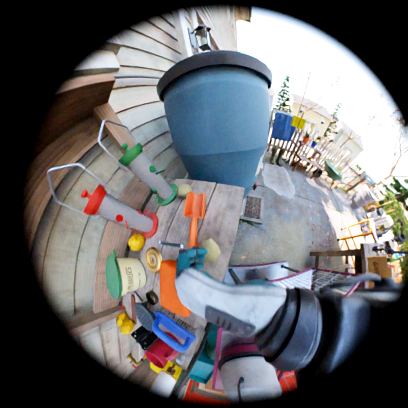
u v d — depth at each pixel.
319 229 0.780
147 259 0.184
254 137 0.221
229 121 0.163
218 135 0.202
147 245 0.217
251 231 0.993
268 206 1.127
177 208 0.282
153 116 0.196
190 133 0.199
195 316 0.095
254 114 0.148
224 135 0.202
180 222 0.254
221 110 0.132
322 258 0.537
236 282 0.393
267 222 1.019
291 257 0.726
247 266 0.698
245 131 0.195
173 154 0.494
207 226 0.240
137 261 0.165
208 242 0.174
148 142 0.270
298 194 1.161
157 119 0.233
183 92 0.076
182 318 0.085
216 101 0.108
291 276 0.308
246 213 1.080
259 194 1.240
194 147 0.245
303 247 0.741
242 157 0.288
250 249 0.887
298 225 0.912
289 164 1.461
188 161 0.330
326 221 0.795
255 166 0.376
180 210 0.276
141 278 0.130
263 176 1.420
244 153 0.269
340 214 0.727
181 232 0.237
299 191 1.189
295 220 0.958
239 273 0.650
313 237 0.758
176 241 0.224
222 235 0.224
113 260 0.079
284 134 1.057
